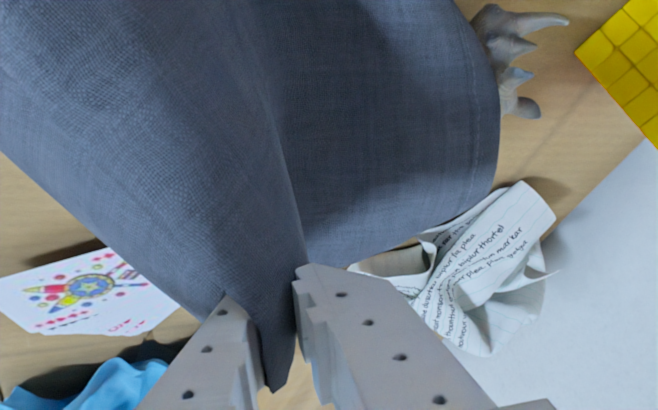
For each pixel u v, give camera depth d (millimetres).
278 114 170
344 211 184
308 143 178
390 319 91
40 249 247
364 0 161
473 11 213
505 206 316
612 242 367
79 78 92
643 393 350
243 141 109
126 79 94
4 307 247
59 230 241
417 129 175
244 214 101
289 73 170
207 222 96
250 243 100
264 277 100
